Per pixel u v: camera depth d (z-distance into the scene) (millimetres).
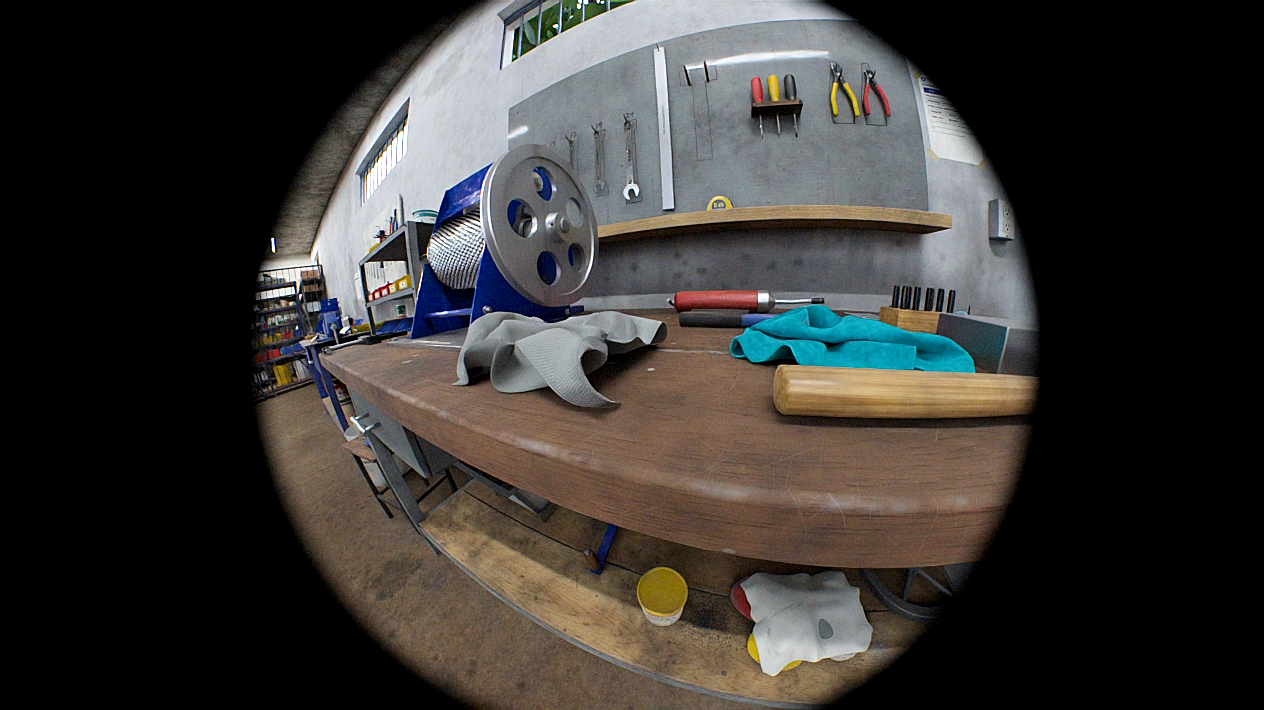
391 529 759
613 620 444
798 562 72
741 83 518
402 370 234
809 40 398
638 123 654
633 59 582
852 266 594
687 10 484
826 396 96
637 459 94
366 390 218
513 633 494
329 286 2732
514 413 134
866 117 430
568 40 635
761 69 483
